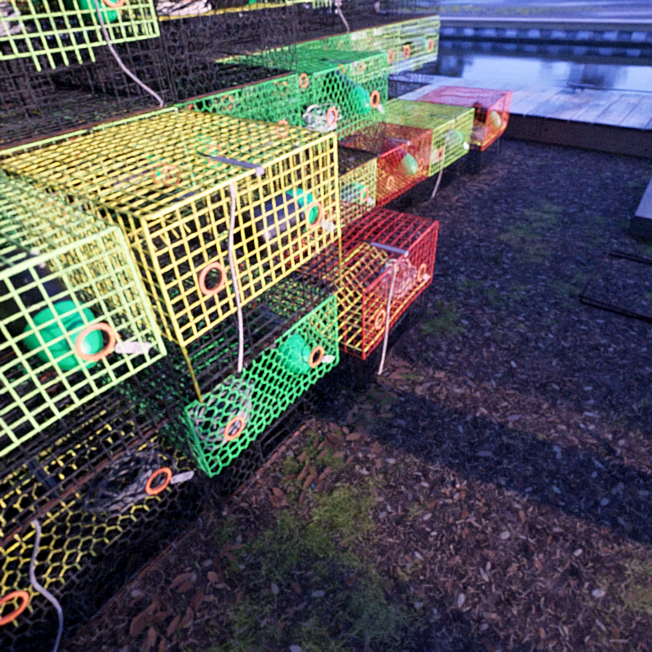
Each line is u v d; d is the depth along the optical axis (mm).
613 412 1681
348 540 1349
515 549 1307
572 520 1366
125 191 913
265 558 1318
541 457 1543
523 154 3931
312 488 1489
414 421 1689
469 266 2528
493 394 1776
